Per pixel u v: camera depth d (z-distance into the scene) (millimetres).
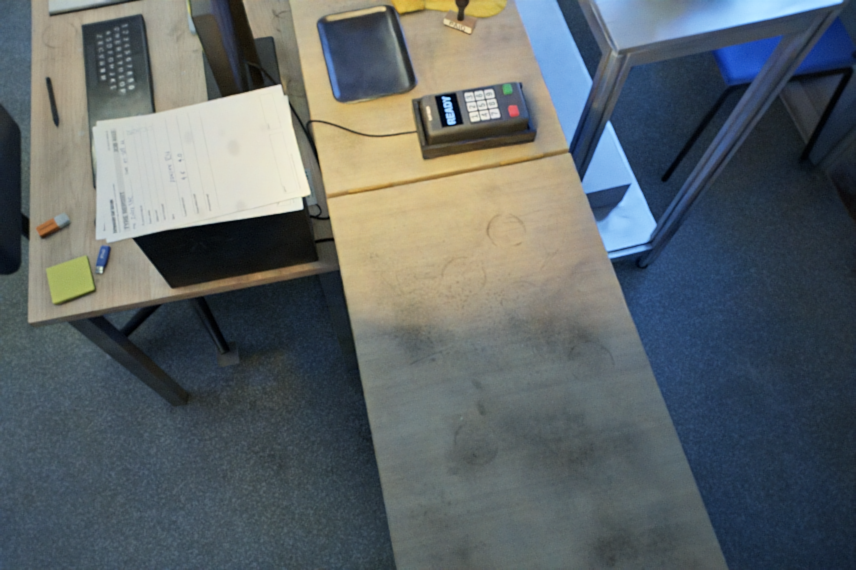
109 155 1017
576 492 839
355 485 1816
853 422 1874
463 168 1031
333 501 1800
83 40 1472
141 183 996
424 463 854
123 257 1277
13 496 1815
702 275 2058
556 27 2133
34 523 1787
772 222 2130
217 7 1035
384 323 932
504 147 1044
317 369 1948
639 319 2002
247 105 1053
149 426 1887
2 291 2059
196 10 974
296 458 1846
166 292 1247
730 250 2092
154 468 1840
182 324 2010
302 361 1959
